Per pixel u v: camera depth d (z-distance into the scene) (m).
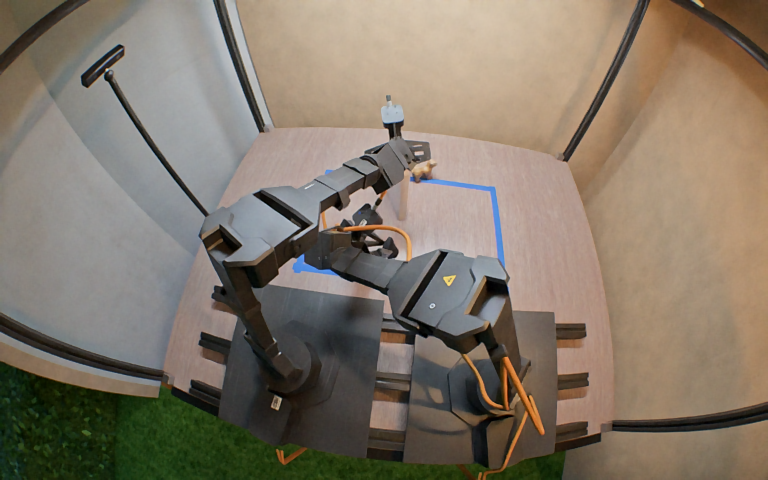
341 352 0.577
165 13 0.482
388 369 0.603
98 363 0.305
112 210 0.796
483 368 0.487
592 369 0.579
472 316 0.231
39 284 0.369
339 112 1.177
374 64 0.938
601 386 0.552
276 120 1.236
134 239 0.969
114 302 0.829
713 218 0.439
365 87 1.043
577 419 0.515
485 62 0.855
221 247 0.238
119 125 0.652
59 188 0.456
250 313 0.282
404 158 0.452
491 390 0.464
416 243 0.767
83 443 0.506
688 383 0.436
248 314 0.280
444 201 0.841
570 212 0.839
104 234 0.759
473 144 0.983
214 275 0.706
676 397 0.468
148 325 1.074
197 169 1.133
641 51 0.550
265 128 1.000
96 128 0.560
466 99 1.029
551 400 0.512
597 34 0.590
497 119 1.087
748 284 0.268
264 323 0.324
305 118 1.220
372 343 0.589
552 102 0.931
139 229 1.000
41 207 0.370
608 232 1.097
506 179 0.898
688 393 0.419
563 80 0.823
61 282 0.498
